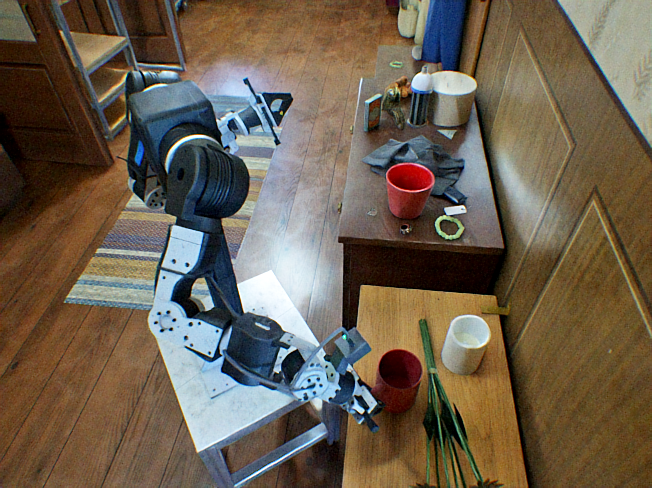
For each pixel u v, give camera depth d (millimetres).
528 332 868
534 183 898
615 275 578
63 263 2181
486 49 1417
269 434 1606
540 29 932
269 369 688
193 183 649
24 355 1836
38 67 2311
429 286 1146
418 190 995
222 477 1292
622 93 595
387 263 1103
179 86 776
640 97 553
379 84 1538
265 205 2459
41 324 1940
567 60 782
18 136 2642
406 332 975
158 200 1024
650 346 497
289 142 2876
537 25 952
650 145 525
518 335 923
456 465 787
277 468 1528
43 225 2368
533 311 851
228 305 713
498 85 1236
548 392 755
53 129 2586
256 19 4321
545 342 784
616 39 621
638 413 509
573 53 759
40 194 2544
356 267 1126
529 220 910
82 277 2115
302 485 1490
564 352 707
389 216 1081
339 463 1536
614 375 563
